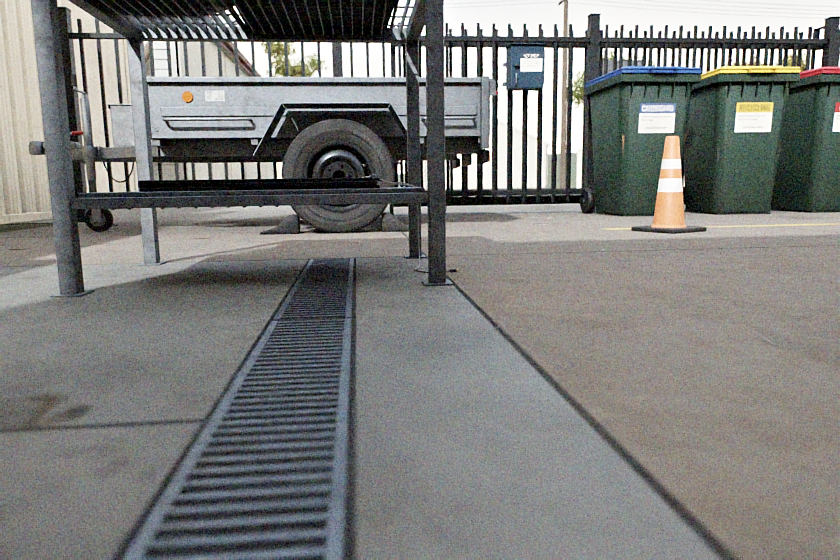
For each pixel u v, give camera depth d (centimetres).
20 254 240.1
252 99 330.6
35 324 113.7
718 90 434.4
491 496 48.6
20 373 83.2
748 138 439.4
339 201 147.6
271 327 107.6
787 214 439.8
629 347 91.8
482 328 105.3
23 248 265.2
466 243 258.1
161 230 367.9
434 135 146.8
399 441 59.3
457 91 340.6
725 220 383.2
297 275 172.0
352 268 183.4
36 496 49.6
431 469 53.3
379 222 416.1
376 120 338.5
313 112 333.8
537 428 61.9
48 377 81.2
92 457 56.7
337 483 50.7
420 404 69.2
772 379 76.1
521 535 43.1
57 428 64.0
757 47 523.6
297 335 101.7
